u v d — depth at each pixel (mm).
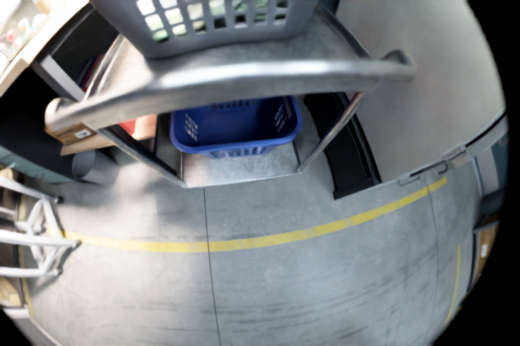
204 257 759
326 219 773
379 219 721
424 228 623
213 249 772
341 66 130
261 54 267
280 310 611
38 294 573
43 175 704
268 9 215
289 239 758
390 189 775
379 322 452
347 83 224
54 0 176
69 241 702
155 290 691
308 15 238
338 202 798
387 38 319
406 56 137
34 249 592
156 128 770
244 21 317
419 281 484
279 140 554
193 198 887
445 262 454
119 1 155
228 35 262
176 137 605
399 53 148
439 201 657
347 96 614
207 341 557
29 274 412
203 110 854
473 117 117
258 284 682
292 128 609
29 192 633
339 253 691
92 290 671
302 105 1060
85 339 476
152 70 280
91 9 307
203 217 842
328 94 755
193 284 703
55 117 144
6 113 377
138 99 142
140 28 212
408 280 518
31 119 553
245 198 863
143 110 241
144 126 764
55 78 237
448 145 199
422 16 169
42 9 165
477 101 97
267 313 611
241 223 815
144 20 199
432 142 249
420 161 294
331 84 227
